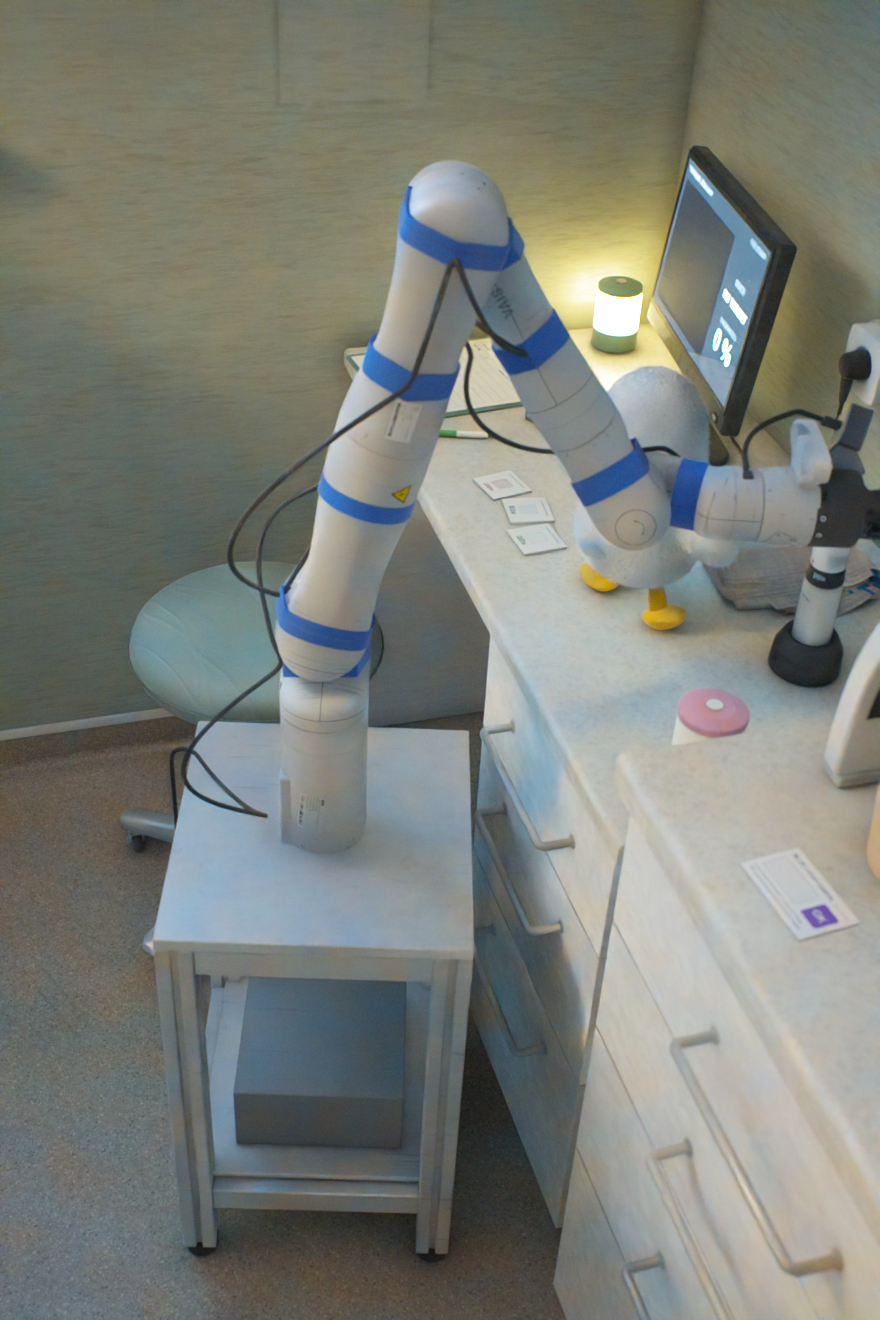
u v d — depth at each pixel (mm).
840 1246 1021
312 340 2265
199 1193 1777
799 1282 1093
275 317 2226
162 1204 1915
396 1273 1852
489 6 2045
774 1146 1102
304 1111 1778
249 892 1574
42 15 1894
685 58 2167
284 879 1591
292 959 1534
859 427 1403
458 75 2089
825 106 1857
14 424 2209
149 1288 1822
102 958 2242
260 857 1617
